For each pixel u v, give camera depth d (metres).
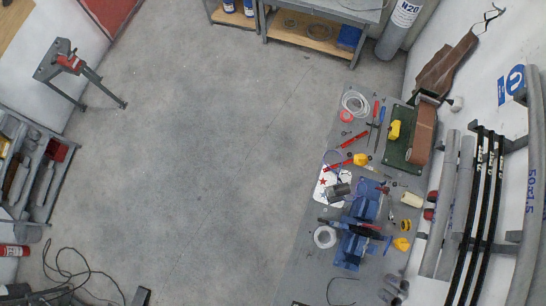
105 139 2.523
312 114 2.541
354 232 1.325
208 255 2.174
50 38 2.006
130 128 2.551
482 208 0.673
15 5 1.451
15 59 1.682
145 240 2.214
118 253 2.173
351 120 1.554
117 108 2.628
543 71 0.514
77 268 2.113
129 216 2.282
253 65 2.722
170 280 2.104
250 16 2.768
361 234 1.321
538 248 0.397
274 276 2.112
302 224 1.385
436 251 0.822
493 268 0.666
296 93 2.611
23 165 1.844
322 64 2.707
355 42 2.452
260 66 2.716
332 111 2.546
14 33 1.563
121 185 2.373
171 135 2.514
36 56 1.916
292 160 2.412
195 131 2.520
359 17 1.922
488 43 1.083
